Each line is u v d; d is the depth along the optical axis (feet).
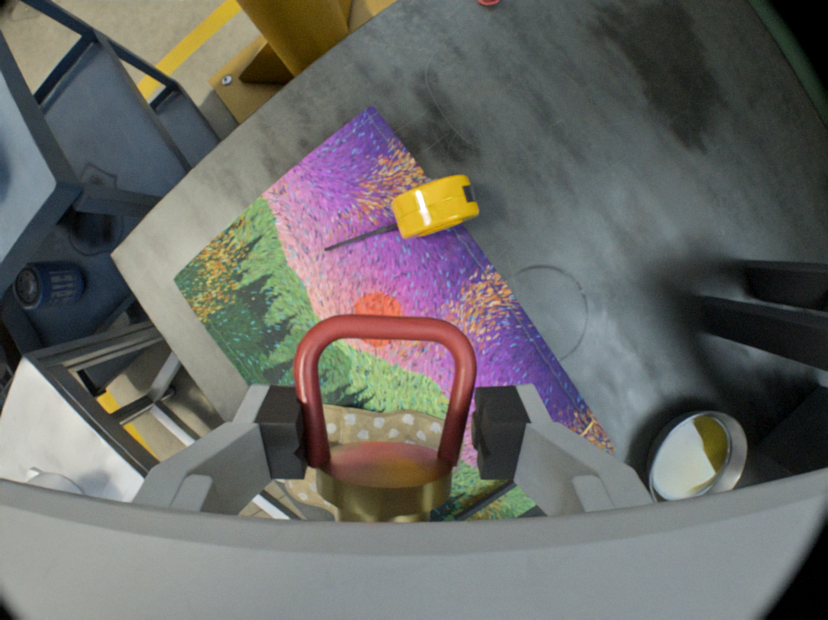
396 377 1.166
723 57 0.963
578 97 1.029
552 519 0.174
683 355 1.089
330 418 1.191
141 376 4.217
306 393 0.305
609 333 1.103
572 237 1.080
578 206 1.068
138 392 4.248
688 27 0.963
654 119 1.015
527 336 1.121
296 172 1.123
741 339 0.955
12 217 1.284
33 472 1.786
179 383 4.178
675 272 1.063
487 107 1.057
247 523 0.173
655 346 1.094
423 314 1.138
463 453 1.176
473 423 0.337
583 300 1.099
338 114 1.095
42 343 2.582
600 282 1.088
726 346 1.072
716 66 0.970
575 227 1.076
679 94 0.996
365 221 1.120
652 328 1.089
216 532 0.165
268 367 1.198
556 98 1.036
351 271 1.141
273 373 1.199
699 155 1.013
